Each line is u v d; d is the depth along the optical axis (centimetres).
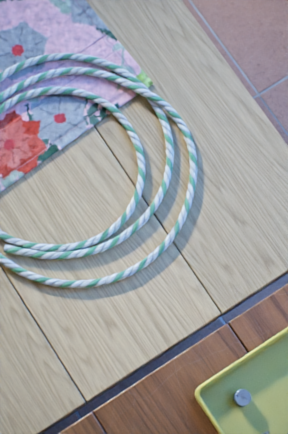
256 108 97.2
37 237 93.2
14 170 94.7
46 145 95.5
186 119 96.8
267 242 93.5
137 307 91.6
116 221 93.3
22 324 90.9
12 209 93.9
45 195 94.4
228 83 97.9
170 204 94.4
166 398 89.4
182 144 96.1
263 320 91.5
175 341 90.8
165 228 93.7
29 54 98.0
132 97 97.0
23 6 99.4
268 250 93.3
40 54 98.1
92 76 97.5
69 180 94.8
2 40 98.4
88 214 93.9
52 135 95.8
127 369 90.0
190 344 171.0
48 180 94.8
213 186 95.0
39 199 94.2
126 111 96.9
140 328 91.1
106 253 92.9
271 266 92.9
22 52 98.1
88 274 92.4
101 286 92.1
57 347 90.4
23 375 89.7
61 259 92.7
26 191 94.4
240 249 93.3
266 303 91.9
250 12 188.6
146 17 99.7
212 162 95.6
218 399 89.1
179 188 94.8
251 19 188.2
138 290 92.0
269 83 184.7
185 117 96.8
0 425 88.4
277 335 89.3
